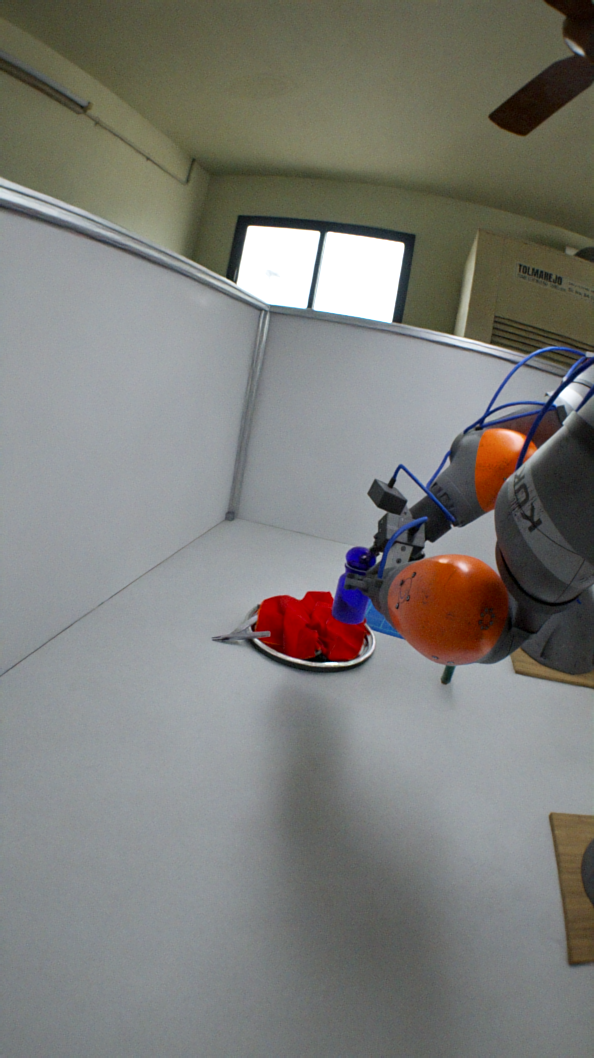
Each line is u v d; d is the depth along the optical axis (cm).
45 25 84.5
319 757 77.6
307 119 174.5
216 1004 33.9
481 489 81.4
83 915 41.3
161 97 157.2
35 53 97.3
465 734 87.7
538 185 183.1
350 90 141.3
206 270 113.7
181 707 84.1
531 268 178.8
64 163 148.0
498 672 111.9
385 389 168.7
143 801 61.7
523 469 42.8
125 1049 25.7
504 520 43.1
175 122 185.5
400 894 51.8
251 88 148.5
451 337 155.3
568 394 80.2
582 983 33.7
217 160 238.0
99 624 104.4
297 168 240.1
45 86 110.5
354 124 172.6
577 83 63.1
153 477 125.3
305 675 100.9
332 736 83.4
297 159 226.3
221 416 160.6
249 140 206.0
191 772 69.5
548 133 131.0
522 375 155.1
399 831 63.2
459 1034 30.1
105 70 127.3
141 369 105.2
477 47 90.6
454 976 38.6
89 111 143.4
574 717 95.2
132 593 121.2
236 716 84.7
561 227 224.7
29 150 127.0
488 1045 27.8
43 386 75.4
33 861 46.4
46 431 79.7
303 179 254.7
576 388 80.4
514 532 41.9
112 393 96.9
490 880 53.8
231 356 154.8
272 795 67.8
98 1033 26.7
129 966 36.4
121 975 34.9
